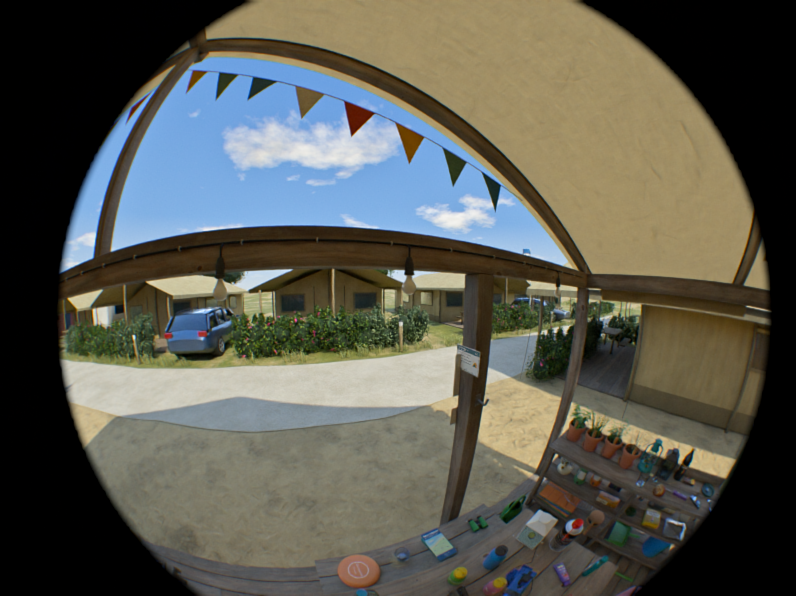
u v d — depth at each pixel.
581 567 0.250
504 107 0.557
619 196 0.637
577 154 0.592
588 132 0.451
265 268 0.497
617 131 0.349
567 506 0.954
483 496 1.494
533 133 0.623
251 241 0.440
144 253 0.262
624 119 0.278
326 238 0.540
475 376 0.849
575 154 0.599
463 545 0.747
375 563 0.610
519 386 3.906
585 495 0.845
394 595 0.324
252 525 0.838
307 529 1.012
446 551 0.701
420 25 0.251
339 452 2.132
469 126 0.747
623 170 0.491
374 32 0.293
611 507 0.621
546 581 0.264
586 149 0.536
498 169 0.864
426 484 1.721
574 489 0.945
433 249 0.692
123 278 0.218
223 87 0.268
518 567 0.393
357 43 0.351
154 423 1.298
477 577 0.396
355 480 1.720
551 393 3.439
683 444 0.875
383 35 0.310
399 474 1.862
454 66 0.429
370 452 2.194
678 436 1.065
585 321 1.393
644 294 0.947
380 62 0.463
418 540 0.809
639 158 0.375
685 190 0.280
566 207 0.970
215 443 1.645
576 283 1.233
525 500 1.334
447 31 0.264
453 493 0.952
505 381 4.203
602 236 0.989
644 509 0.413
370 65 0.482
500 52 0.299
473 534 0.823
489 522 0.900
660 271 0.831
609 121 0.336
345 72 0.468
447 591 0.341
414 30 0.278
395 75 0.535
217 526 0.627
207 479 1.066
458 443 0.930
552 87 0.352
